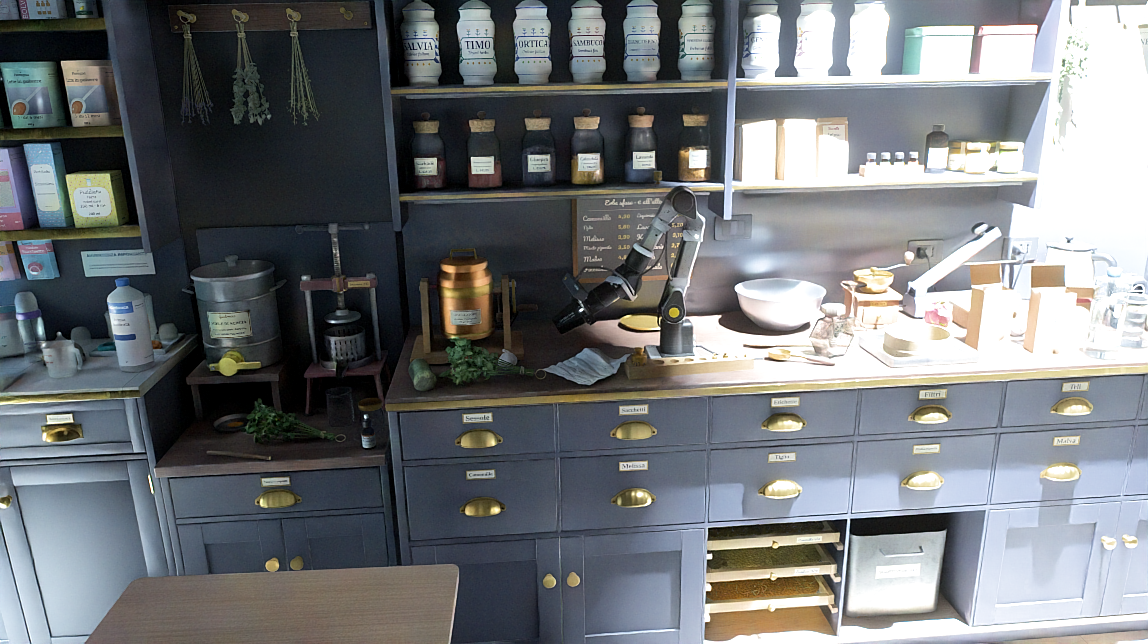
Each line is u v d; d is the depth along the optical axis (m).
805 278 2.660
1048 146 2.400
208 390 2.421
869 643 2.455
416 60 2.241
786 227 2.606
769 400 2.144
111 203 2.236
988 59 2.369
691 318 2.610
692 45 2.279
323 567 2.259
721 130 2.362
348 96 2.405
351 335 2.493
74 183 2.210
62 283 2.475
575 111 2.456
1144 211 2.690
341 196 2.485
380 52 2.178
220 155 2.423
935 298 2.548
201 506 2.169
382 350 2.547
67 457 2.203
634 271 2.179
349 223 2.505
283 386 2.415
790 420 2.143
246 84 2.284
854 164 2.570
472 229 2.527
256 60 2.357
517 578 2.244
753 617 2.472
